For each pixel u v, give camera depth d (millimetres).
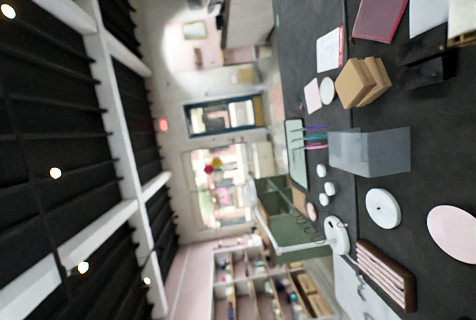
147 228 3412
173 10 4995
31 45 2002
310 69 779
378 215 522
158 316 3584
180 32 5038
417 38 345
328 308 2982
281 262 2370
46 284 1532
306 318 2921
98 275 2427
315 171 876
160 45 5092
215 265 4712
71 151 2309
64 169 2168
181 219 5796
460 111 322
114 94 3007
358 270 674
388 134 467
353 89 461
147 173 4437
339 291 1191
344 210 698
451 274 376
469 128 314
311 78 783
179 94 5294
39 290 1473
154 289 3503
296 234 2330
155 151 5195
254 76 5000
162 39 5075
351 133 602
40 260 1750
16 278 1542
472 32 191
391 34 411
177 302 3878
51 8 2252
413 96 395
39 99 1879
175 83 5247
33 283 1450
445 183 362
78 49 2726
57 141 2134
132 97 4158
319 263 3310
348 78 472
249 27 3411
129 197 3239
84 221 2338
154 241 4176
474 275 339
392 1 400
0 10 1307
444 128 349
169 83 5205
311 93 800
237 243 5541
